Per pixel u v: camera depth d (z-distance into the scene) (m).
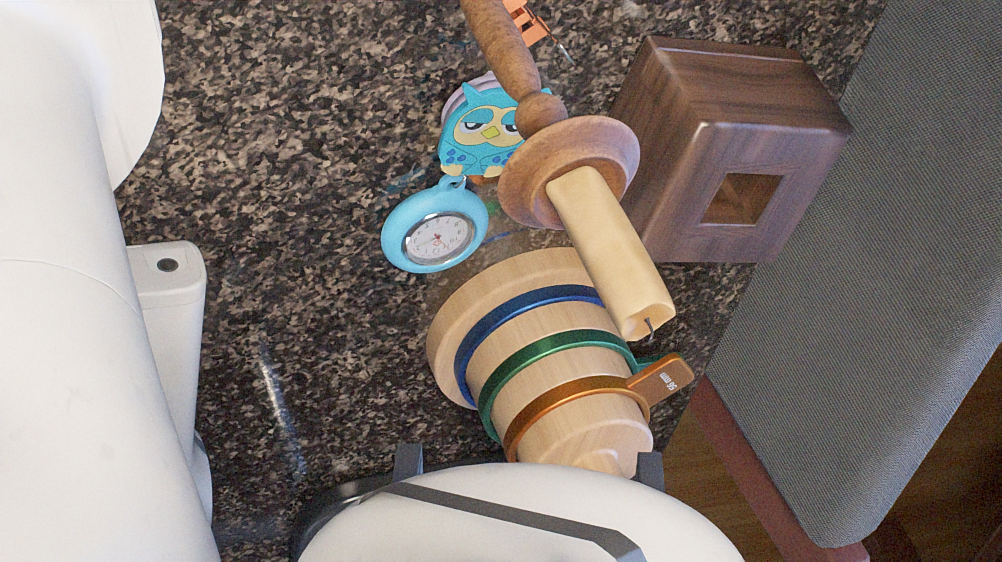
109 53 0.432
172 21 0.526
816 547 0.808
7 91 0.379
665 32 0.608
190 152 0.571
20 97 0.380
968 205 0.662
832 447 0.766
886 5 0.638
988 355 0.705
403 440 0.744
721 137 0.581
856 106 0.718
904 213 0.699
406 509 0.238
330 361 0.684
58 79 0.399
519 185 0.434
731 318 0.762
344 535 0.239
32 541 0.292
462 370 0.684
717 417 0.870
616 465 0.654
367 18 0.554
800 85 0.617
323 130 0.586
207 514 0.642
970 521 2.860
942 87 0.666
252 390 0.681
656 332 0.748
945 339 0.689
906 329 0.708
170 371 0.563
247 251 0.619
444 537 0.228
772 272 0.791
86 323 0.339
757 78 0.609
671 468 2.343
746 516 2.532
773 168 0.604
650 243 0.612
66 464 0.308
